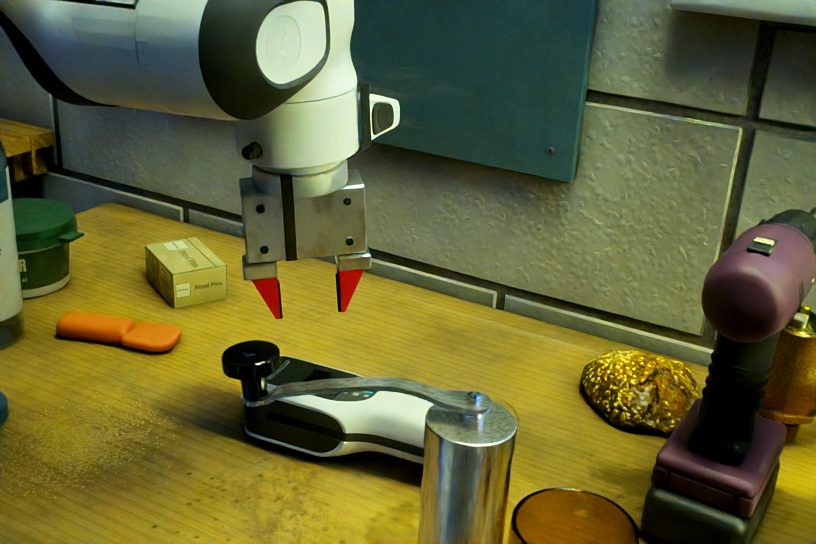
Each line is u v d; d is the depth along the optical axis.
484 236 1.050
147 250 1.063
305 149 0.647
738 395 0.673
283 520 0.705
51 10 0.562
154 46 0.539
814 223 0.741
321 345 0.960
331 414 0.745
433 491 0.513
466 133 1.003
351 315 1.026
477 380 0.912
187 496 0.724
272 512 0.713
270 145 0.647
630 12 0.899
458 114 1.000
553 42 0.927
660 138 0.923
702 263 0.941
